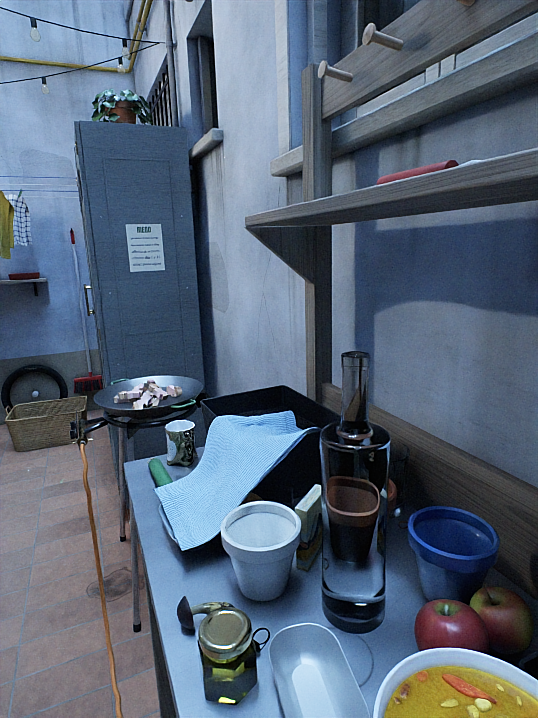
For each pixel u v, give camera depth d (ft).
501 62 1.791
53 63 10.205
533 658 1.352
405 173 1.775
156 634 3.113
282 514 1.903
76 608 5.359
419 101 2.222
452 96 2.033
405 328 2.747
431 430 2.641
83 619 5.193
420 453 2.314
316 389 3.230
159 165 6.189
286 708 1.269
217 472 2.346
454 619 1.376
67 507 7.517
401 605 1.708
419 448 2.317
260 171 4.514
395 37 2.137
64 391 11.558
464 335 2.323
